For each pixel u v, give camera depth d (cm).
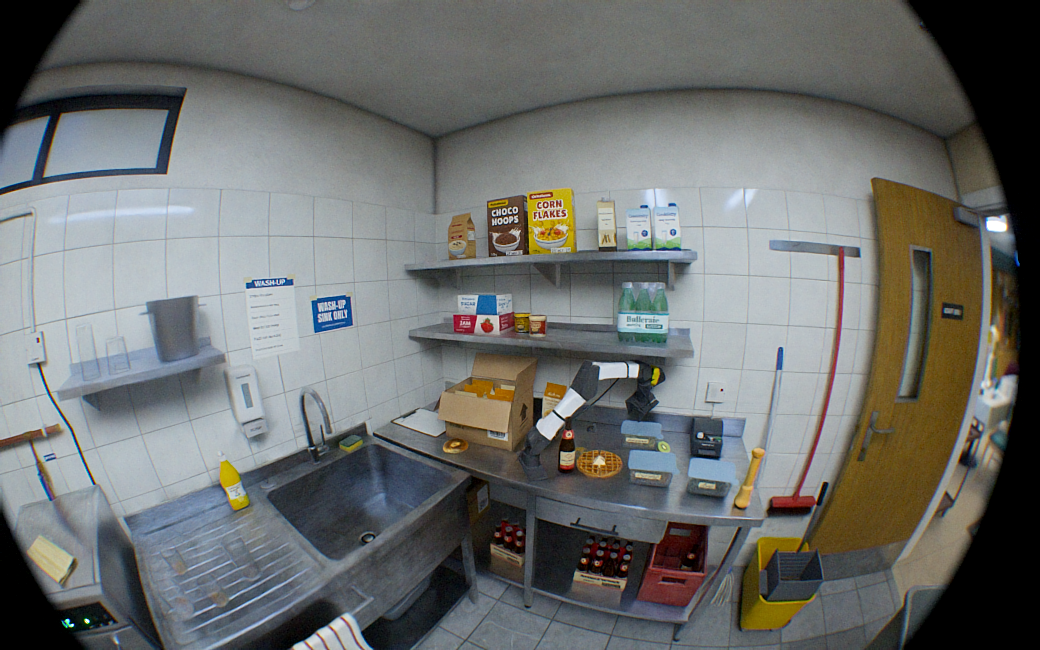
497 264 139.6
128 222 50.3
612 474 103.1
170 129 58.3
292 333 110.2
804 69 55.3
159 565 36.5
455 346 186.9
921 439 42.2
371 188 139.2
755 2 37.1
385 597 71.9
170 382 67.4
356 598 62.6
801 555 68.4
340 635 47.0
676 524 115.5
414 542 85.1
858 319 77.6
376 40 77.3
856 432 71.2
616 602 98.7
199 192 71.6
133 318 55.7
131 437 51.7
